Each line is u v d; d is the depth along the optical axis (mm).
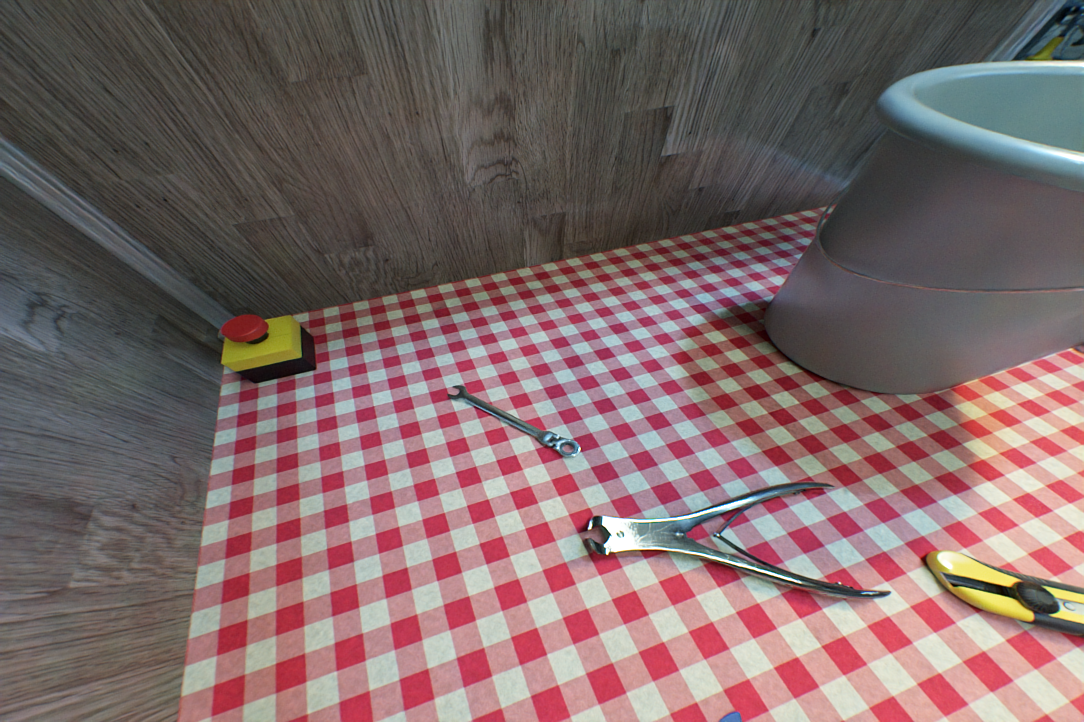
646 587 280
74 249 310
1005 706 233
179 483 314
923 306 277
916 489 322
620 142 422
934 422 364
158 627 251
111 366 298
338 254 439
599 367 422
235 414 394
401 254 466
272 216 378
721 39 359
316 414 391
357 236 426
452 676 250
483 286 526
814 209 640
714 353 431
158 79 269
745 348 435
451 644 261
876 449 348
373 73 303
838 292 324
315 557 300
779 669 247
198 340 415
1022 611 252
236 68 276
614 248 576
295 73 288
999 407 373
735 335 449
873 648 253
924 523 304
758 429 365
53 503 223
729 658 252
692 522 293
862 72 437
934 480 327
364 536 310
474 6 286
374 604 278
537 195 450
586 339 452
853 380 374
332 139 334
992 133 196
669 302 492
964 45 447
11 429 219
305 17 264
